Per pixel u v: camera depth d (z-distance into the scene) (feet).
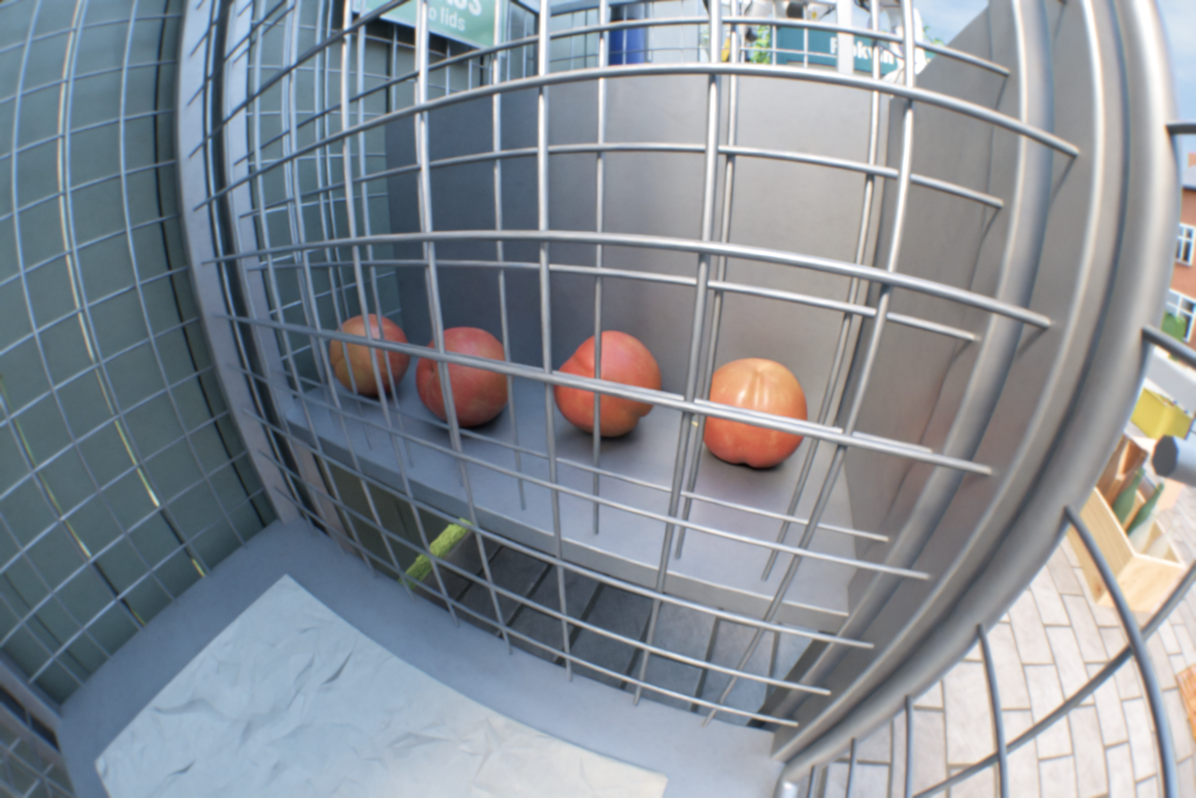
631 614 2.061
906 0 0.172
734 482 0.934
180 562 0.894
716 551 0.747
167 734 0.434
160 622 0.718
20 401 0.347
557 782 0.618
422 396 1.045
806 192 0.878
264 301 1.022
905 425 0.614
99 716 0.339
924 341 0.577
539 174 0.374
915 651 0.387
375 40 1.135
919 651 0.349
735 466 0.990
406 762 0.612
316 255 1.274
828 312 0.986
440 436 1.085
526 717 0.763
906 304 0.684
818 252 0.932
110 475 0.658
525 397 1.298
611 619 2.031
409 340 1.657
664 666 1.772
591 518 0.829
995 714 0.185
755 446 0.884
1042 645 1.366
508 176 1.167
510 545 0.646
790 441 0.874
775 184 0.901
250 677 0.683
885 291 0.297
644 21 0.364
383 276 1.511
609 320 1.256
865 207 0.384
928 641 0.339
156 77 0.490
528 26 1.917
